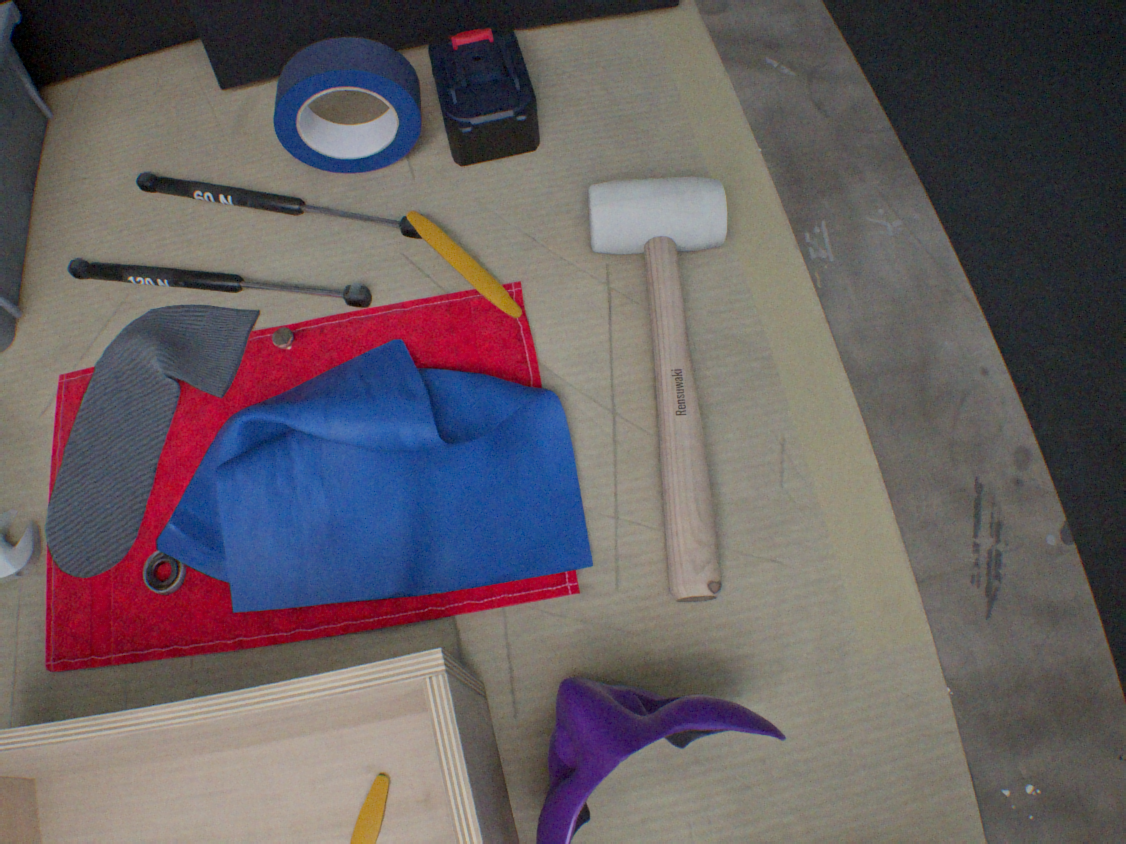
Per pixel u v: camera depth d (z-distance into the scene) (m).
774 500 0.550
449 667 0.382
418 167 0.682
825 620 0.515
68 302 0.647
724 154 0.673
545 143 0.686
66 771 0.464
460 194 0.668
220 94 0.737
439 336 0.608
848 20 0.746
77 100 0.753
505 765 0.489
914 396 0.580
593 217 0.593
